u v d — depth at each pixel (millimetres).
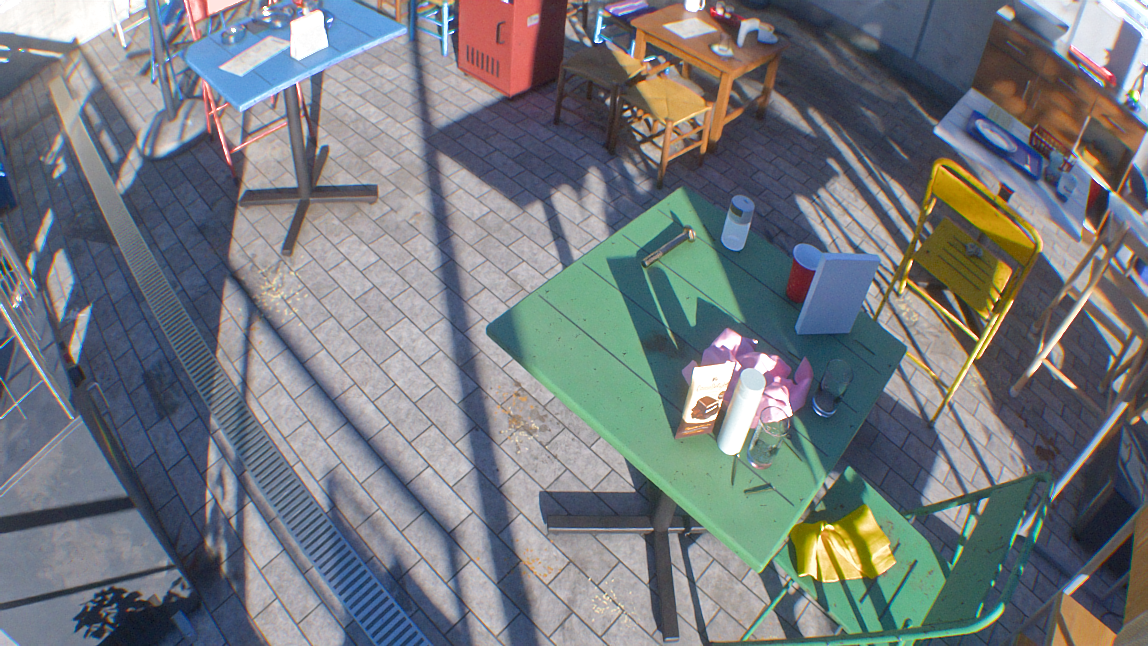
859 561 1486
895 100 4023
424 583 1848
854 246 2963
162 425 2014
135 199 2690
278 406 2124
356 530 1912
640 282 1534
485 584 1871
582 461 2143
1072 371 2707
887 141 3639
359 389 2203
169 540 1787
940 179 2011
